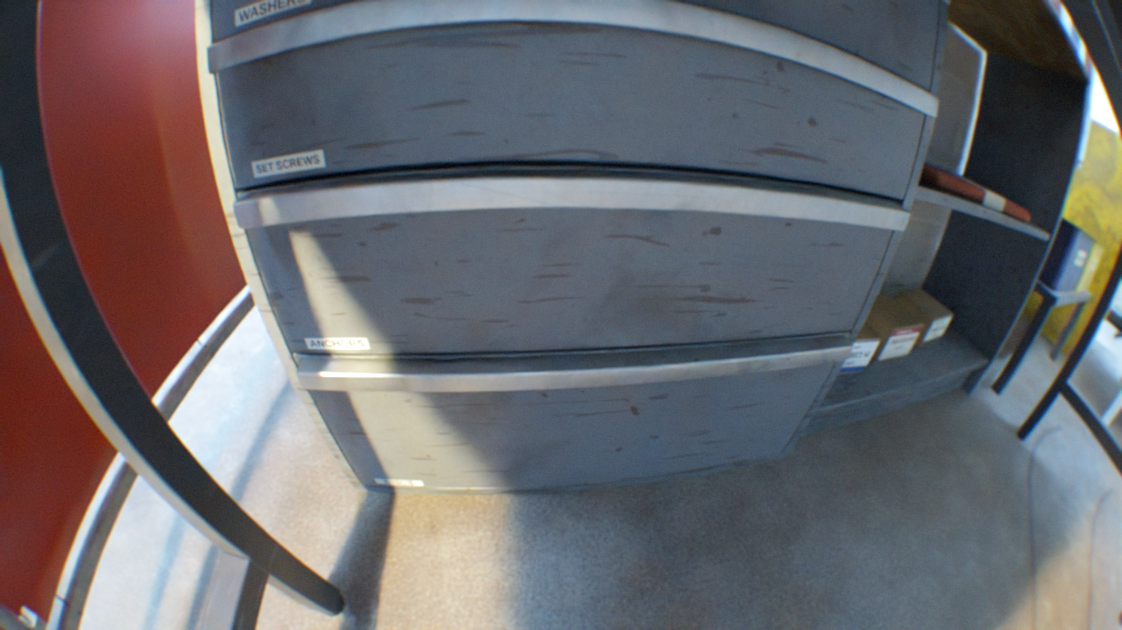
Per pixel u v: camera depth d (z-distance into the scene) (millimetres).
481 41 230
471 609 384
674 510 520
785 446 572
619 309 369
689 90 262
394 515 487
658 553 461
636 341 394
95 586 179
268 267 300
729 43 221
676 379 396
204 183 425
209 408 587
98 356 113
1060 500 311
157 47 248
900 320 612
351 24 188
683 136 283
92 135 185
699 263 350
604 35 235
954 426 596
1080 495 280
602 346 393
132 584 232
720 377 443
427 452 465
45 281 72
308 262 304
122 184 254
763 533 474
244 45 175
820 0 216
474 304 349
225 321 498
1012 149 478
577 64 246
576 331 378
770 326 407
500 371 367
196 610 263
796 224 337
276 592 340
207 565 330
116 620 162
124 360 135
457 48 230
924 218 757
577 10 204
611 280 351
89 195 201
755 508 513
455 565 435
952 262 743
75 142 161
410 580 406
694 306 378
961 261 710
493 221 307
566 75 250
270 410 618
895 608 316
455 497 527
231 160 240
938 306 670
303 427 599
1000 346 577
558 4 201
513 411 433
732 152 293
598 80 254
